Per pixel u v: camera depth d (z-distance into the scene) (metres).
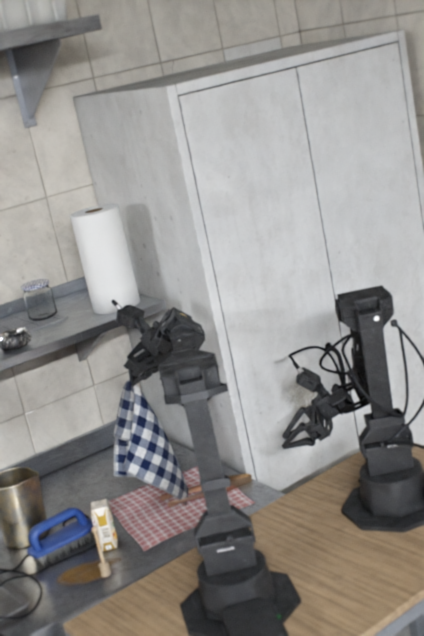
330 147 2.301
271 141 2.203
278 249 2.257
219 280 2.176
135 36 2.478
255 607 1.619
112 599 1.828
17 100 2.328
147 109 2.124
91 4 2.399
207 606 1.679
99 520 2.028
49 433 2.499
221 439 2.342
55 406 2.497
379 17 2.496
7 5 1.993
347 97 2.309
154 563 1.969
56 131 2.394
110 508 2.060
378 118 2.372
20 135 2.344
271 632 1.545
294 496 2.071
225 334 2.206
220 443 2.353
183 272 2.229
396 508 1.884
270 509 2.038
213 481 1.647
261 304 2.252
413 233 2.493
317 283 2.337
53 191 2.412
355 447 2.484
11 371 2.416
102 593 1.900
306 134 2.256
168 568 1.894
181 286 2.258
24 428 2.458
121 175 2.322
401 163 2.436
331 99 2.283
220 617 1.671
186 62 2.571
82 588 1.932
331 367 2.400
